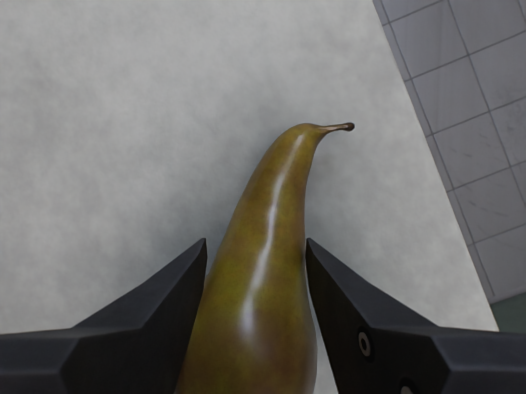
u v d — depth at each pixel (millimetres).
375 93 149
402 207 151
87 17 153
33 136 157
